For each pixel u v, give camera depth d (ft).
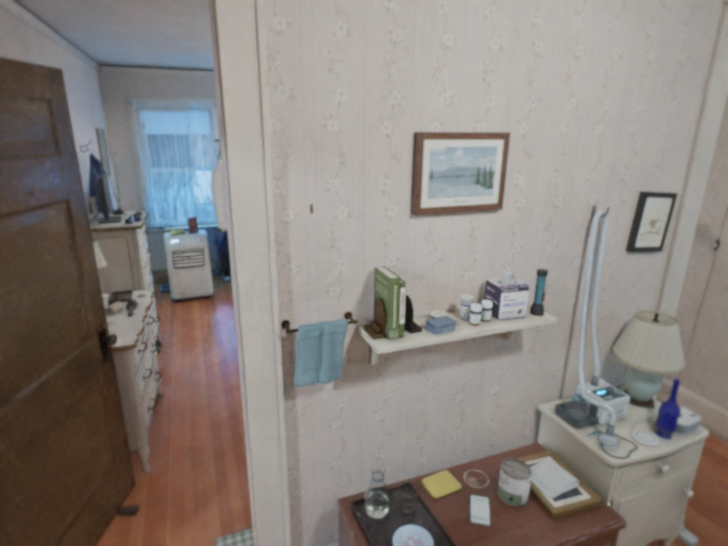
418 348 5.703
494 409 6.499
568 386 6.925
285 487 5.491
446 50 4.721
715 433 9.306
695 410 9.643
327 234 4.838
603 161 5.897
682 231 6.744
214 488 7.843
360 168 4.757
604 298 6.648
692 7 5.692
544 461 5.994
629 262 6.617
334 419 5.559
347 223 4.883
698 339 9.500
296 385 4.936
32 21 8.887
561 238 6.021
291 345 5.063
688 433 5.997
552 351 6.580
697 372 9.588
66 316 5.994
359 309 5.240
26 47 8.512
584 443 5.914
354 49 4.391
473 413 6.373
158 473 8.173
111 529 7.030
